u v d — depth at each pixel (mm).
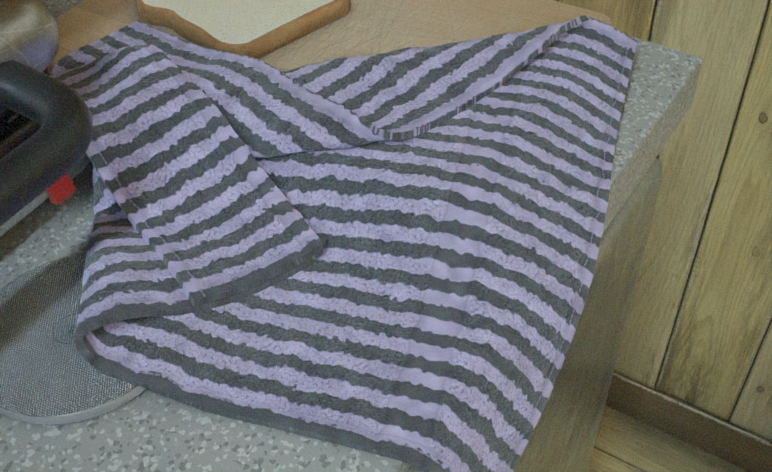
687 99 583
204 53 540
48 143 373
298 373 395
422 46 553
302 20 557
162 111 475
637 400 1419
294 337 410
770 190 1070
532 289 428
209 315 418
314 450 371
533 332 422
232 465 367
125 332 405
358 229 448
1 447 375
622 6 1037
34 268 443
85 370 396
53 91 396
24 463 369
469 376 393
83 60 545
